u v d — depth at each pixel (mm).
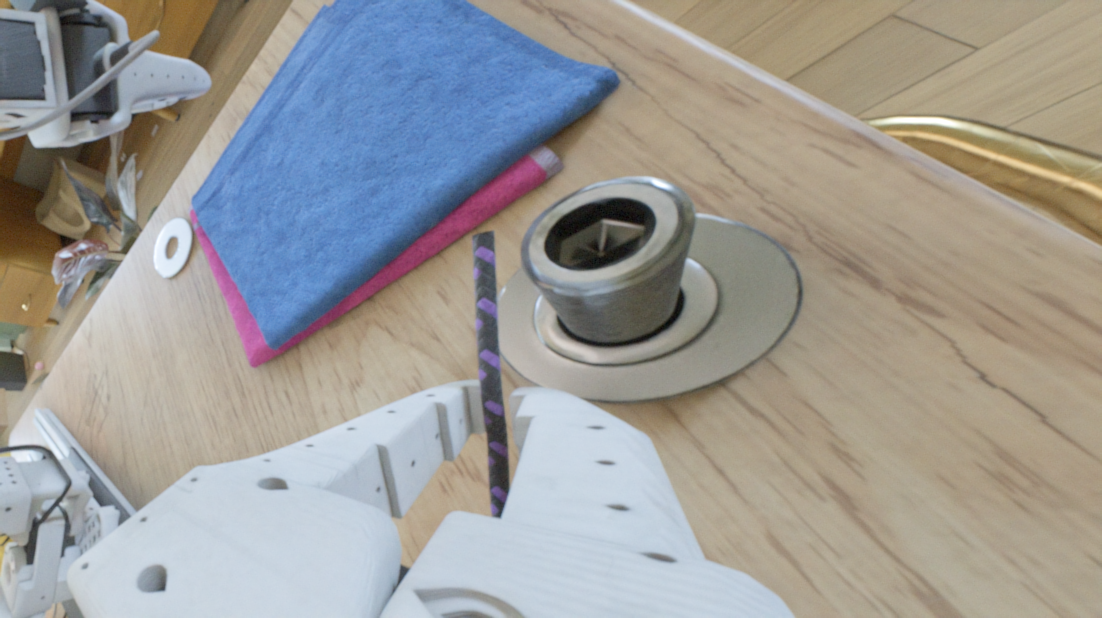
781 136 92
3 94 148
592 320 81
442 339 147
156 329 302
